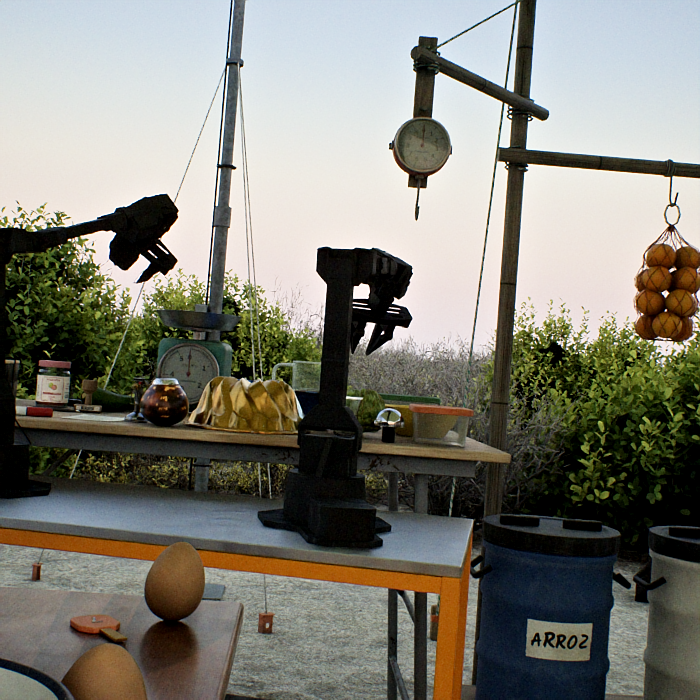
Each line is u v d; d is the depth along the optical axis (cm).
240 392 187.5
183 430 179.1
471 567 234.2
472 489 518.9
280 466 662.2
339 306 154.0
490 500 254.0
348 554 130.2
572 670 218.2
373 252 154.9
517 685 220.4
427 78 226.5
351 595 394.3
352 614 363.2
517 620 221.4
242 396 187.1
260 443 179.4
